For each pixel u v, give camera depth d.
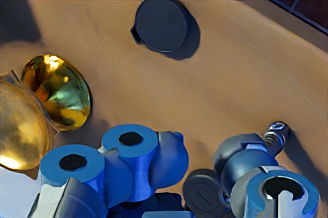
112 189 0.244
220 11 0.432
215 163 0.282
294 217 0.238
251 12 0.424
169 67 0.467
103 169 0.240
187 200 0.496
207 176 0.480
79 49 0.497
